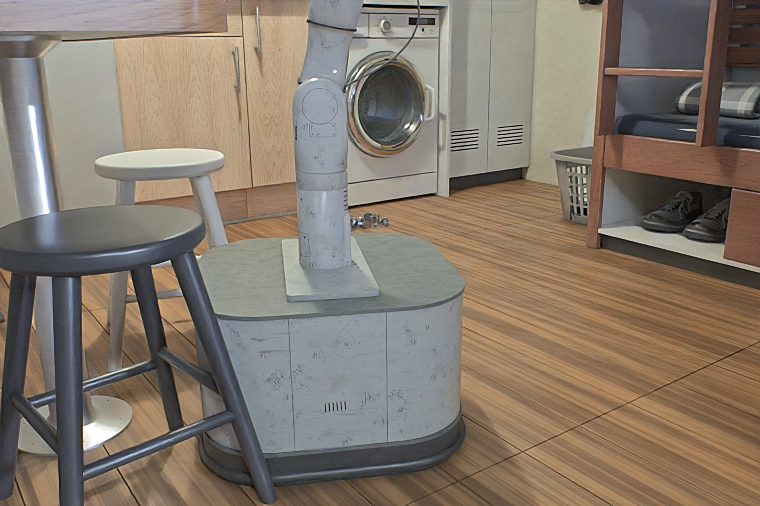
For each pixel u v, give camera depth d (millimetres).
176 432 1005
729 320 1822
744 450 1237
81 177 2417
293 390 1110
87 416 1325
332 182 1218
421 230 2752
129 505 1107
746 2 2608
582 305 1941
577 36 3345
